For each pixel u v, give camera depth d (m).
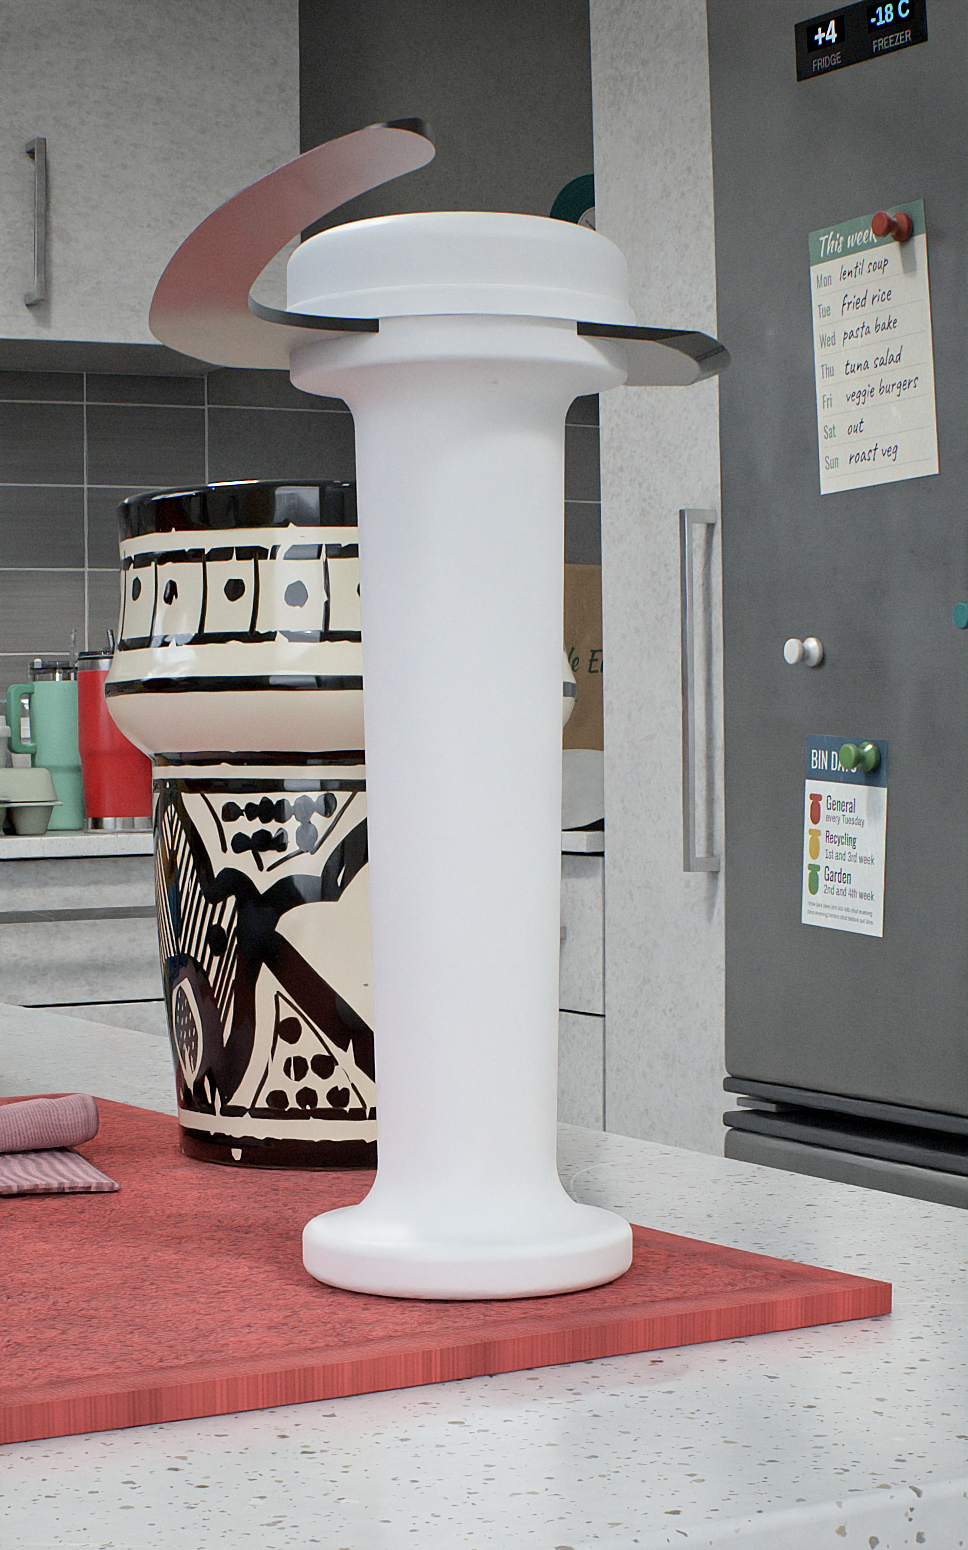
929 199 1.960
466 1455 0.298
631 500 2.653
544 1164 0.372
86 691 2.918
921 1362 0.338
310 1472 0.291
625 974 2.723
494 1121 0.366
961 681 1.982
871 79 2.005
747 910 2.249
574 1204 0.377
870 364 2.043
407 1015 0.366
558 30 3.663
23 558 3.398
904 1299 0.378
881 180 2.009
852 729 2.105
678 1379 0.332
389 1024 0.369
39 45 3.011
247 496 0.455
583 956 2.792
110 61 3.051
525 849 0.363
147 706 0.471
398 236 0.343
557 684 0.366
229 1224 0.423
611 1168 0.504
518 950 0.364
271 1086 0.475
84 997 2.860
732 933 2.271
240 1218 0.428
